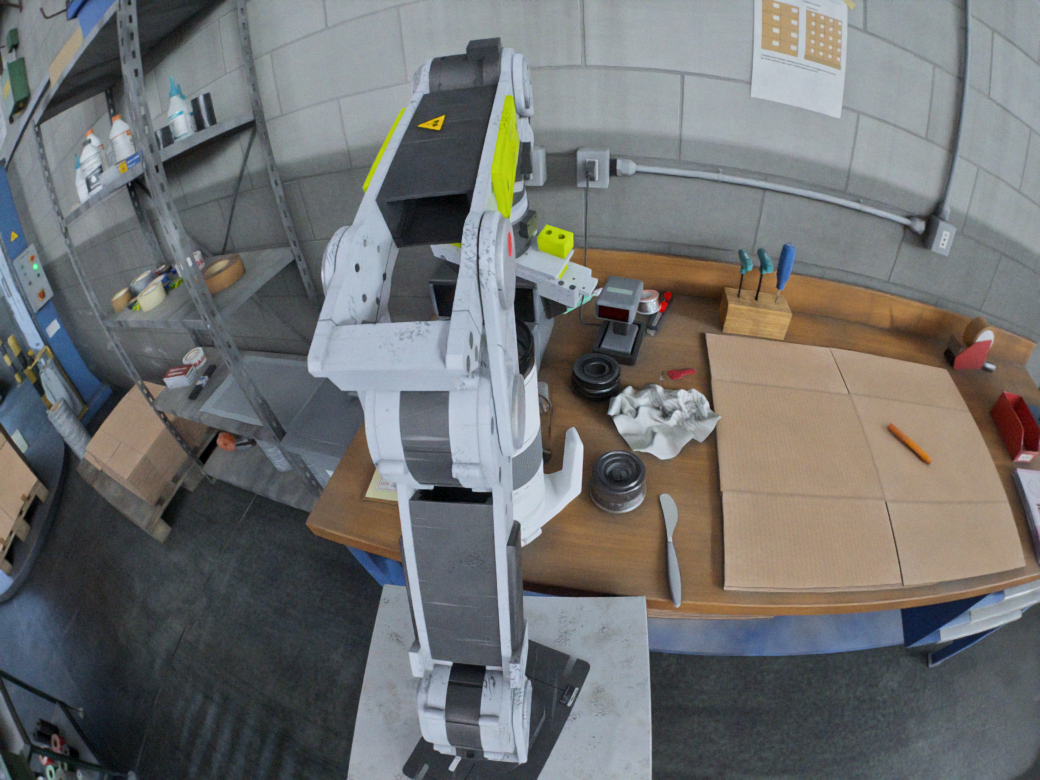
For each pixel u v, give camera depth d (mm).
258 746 871
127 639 1033
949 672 803
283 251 1106
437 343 151
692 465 637
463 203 228
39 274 1412
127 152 799
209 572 1355
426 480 216
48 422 2105
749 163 759
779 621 1022
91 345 2087
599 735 349
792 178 749
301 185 1004
